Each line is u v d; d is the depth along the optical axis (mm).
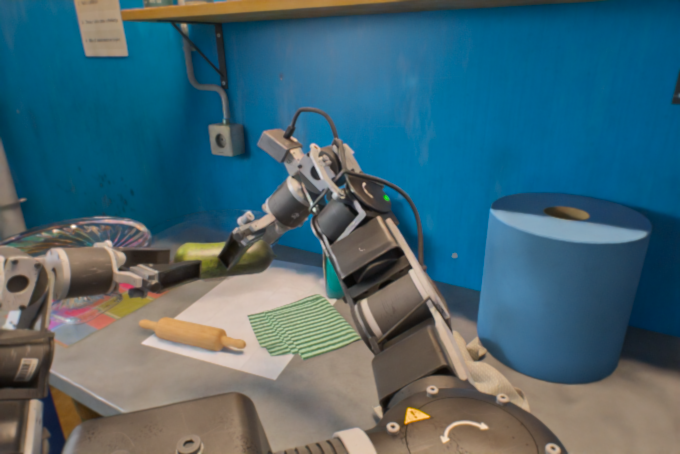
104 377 792
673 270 843
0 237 2020
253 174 1287
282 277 1128
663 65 754
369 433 247
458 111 945
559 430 666
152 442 213
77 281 485
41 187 1907
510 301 761
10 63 1722
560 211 812
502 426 247
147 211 1593
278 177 1245
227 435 216
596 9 774
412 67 963
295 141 607
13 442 381
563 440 649
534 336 747
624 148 819
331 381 773
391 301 439
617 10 760
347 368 803
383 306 440
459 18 886
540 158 895
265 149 588
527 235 706
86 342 889
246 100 1214
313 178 567
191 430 219
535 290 722
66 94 1608
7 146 1939
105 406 742
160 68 1335
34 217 2024
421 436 242
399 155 1044
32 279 454
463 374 317
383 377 332
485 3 773
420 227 515
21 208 2058
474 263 1037
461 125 951
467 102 930
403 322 419
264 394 746
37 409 416
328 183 501
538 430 247
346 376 784
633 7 749
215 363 822
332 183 507
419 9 871
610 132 822
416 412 258
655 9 736
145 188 1556
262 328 915
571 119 846
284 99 1152
